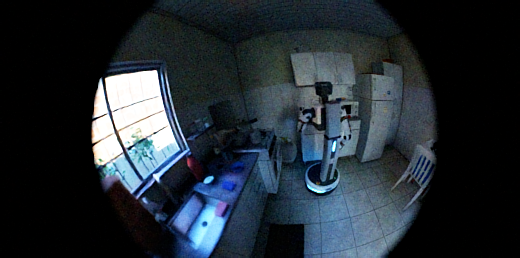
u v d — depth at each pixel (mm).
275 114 2147
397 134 1227
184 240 293
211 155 1116
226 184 704
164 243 210
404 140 1003
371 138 1236
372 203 753
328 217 901
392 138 1327
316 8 684
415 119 681
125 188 167
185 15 466
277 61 1708
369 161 1418
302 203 1225
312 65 1360
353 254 353
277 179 1480
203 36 901
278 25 1210
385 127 1083
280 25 1212
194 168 726
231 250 408
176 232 345
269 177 1303
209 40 1030
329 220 858
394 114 1119
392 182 791
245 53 1732
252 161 980
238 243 503
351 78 1262
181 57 684
